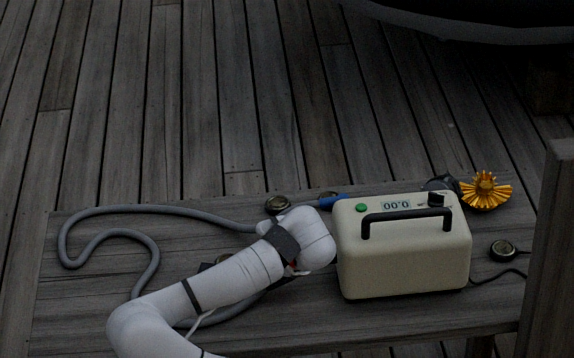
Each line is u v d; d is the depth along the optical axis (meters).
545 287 1.681
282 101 3.629
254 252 1.490
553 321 1.738
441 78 3.723
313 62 3.856
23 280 2.879
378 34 4.024
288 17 4.180
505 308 1.843
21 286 2.857
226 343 1.803
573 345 1.787
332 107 3.695
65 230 2.067
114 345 1.415
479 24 3.106
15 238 3.042
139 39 4.079
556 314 1.727
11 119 3.620
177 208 2.109
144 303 1.470
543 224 1.614
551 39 3.183
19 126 3.577
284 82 3.740
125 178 3.278
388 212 1.775
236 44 4.002
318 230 1.512
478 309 1.845
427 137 3.401
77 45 4.068
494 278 1.907
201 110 3.605
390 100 3.606
